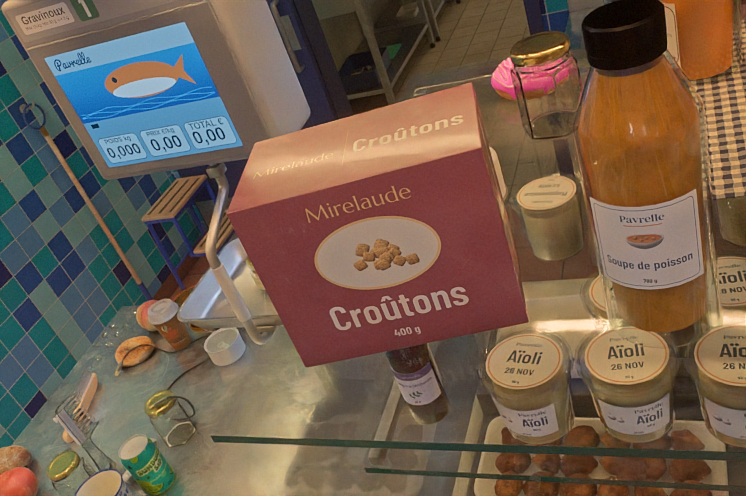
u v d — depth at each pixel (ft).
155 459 4.604
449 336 2.044
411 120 1.946
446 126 1.850
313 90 10.779
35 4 3.545
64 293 10.504
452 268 1.908
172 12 3.341
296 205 1.823
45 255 10.256
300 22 10.261
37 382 9.964
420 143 1.820
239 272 5.113
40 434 5.622
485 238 1.849
